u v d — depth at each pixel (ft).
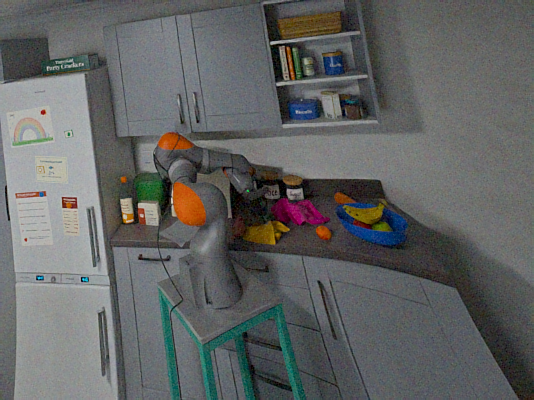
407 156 7.574
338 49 7.834
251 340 6.459
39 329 7.422
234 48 7.556
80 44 9.695
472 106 7.331
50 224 7.402
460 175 7.386
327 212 7.272
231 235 6.847
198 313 5.371
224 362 6.702
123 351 7.224
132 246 7.134
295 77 7.687
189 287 5.553
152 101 8.044
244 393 6.655
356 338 6.196
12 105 7.706
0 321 8.044
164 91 7.969
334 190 7.861
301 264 6.343
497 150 7.270
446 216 7.450
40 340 7.408
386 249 6.164
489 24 7.285
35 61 9.301
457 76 7.379
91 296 7.125
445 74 7.422
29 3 8.335
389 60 7.664
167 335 5.980
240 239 6.683
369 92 6.977
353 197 7.767
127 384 7.194
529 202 7.219
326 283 6.246
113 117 8.298
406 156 7.579
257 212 6.799
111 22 9.450
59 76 7.439
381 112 7.694
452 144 7.402
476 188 7.344
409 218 7.582
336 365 6.250
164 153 6.935
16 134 7.664
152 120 8.003
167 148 6.926
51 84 7.451
